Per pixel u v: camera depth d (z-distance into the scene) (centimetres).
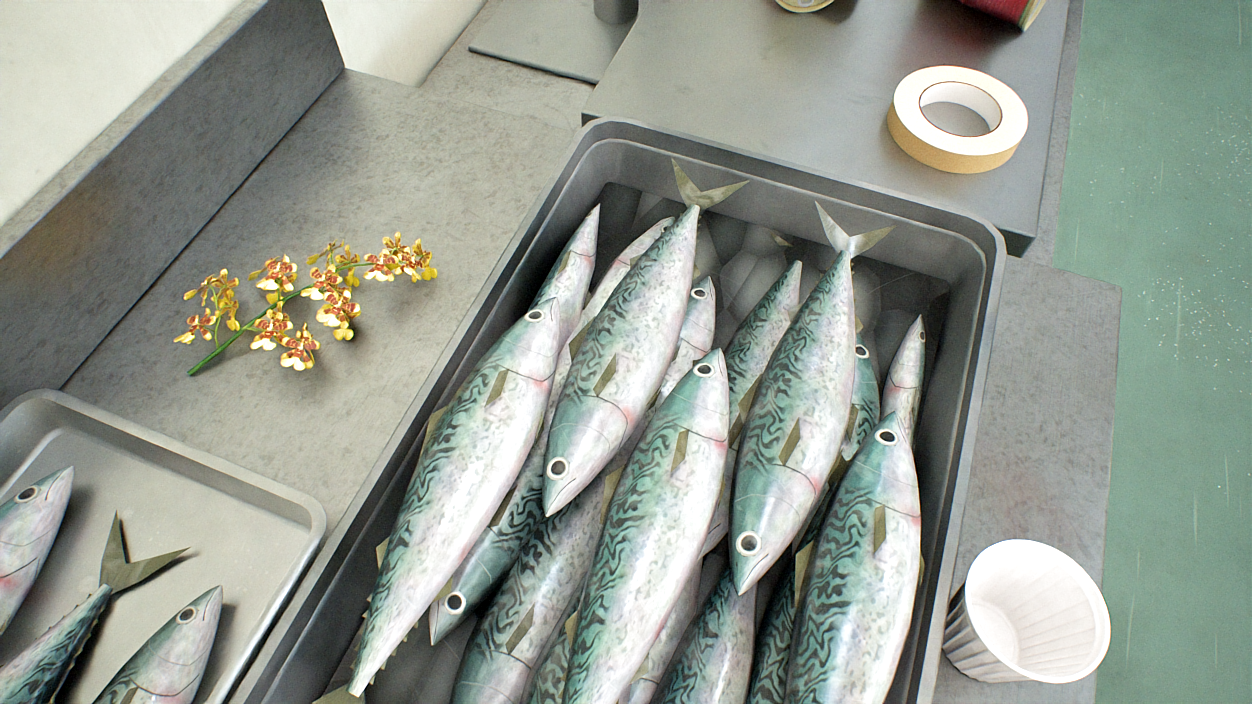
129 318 64.8
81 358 62.1
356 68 87.2
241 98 69.3
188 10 64.0
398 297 66.0
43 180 56.9
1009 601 51.0
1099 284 66.8
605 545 45.3
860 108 78.7
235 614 51.7
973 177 73.6
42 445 58.1
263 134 73.4
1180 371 160.9
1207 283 173.0
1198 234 180.5
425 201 71.8
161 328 64.3
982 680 49.1
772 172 64.9
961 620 46.3
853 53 83.2
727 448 49.6
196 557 53.7
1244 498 146.1
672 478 46.5
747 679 46.0
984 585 50.8
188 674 47.4
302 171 73.8
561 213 65.1
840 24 85.9
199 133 66.1
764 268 65.8
